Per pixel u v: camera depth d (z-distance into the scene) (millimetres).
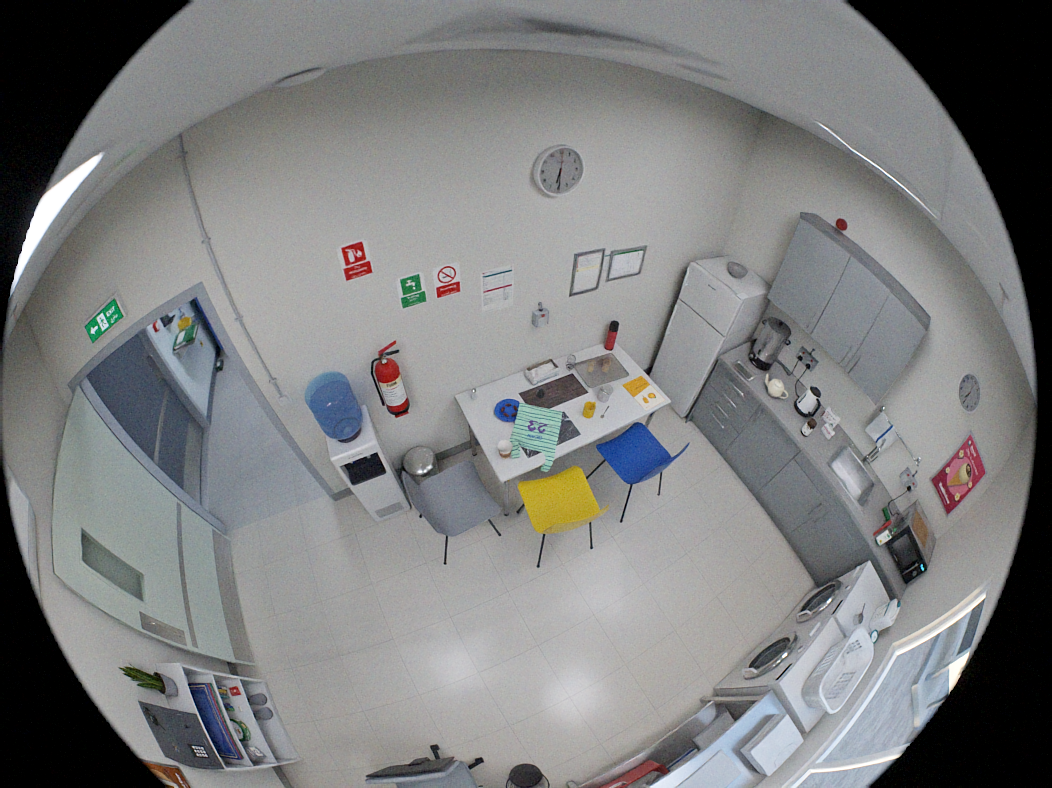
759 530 2707
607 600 2410
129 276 898
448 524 2306
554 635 2250
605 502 2919
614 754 1638
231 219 1111
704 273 2563
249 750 999
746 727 1099
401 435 2678
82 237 510
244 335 1521
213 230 1088
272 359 1709
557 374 2776
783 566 2468
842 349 1887
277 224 1260
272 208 1195
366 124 1146
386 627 2222
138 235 820
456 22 406
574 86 1365
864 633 1106
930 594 881
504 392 2663
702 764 1001
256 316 1497
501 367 2677
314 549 2542
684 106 1638
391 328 1989
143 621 884
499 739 1743
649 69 1360
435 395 2554
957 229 290
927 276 1141
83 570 530
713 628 2210
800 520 2364
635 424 2846
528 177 1691
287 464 3012
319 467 2473
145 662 773
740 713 1589
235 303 1384
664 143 1823
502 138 1468
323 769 1362
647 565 2574
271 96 824
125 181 578
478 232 1813
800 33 95
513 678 2046
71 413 781
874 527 1710
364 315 1840
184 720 623
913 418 1570
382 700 1863
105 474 1056
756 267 2644
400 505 2689
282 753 1310
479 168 1544
